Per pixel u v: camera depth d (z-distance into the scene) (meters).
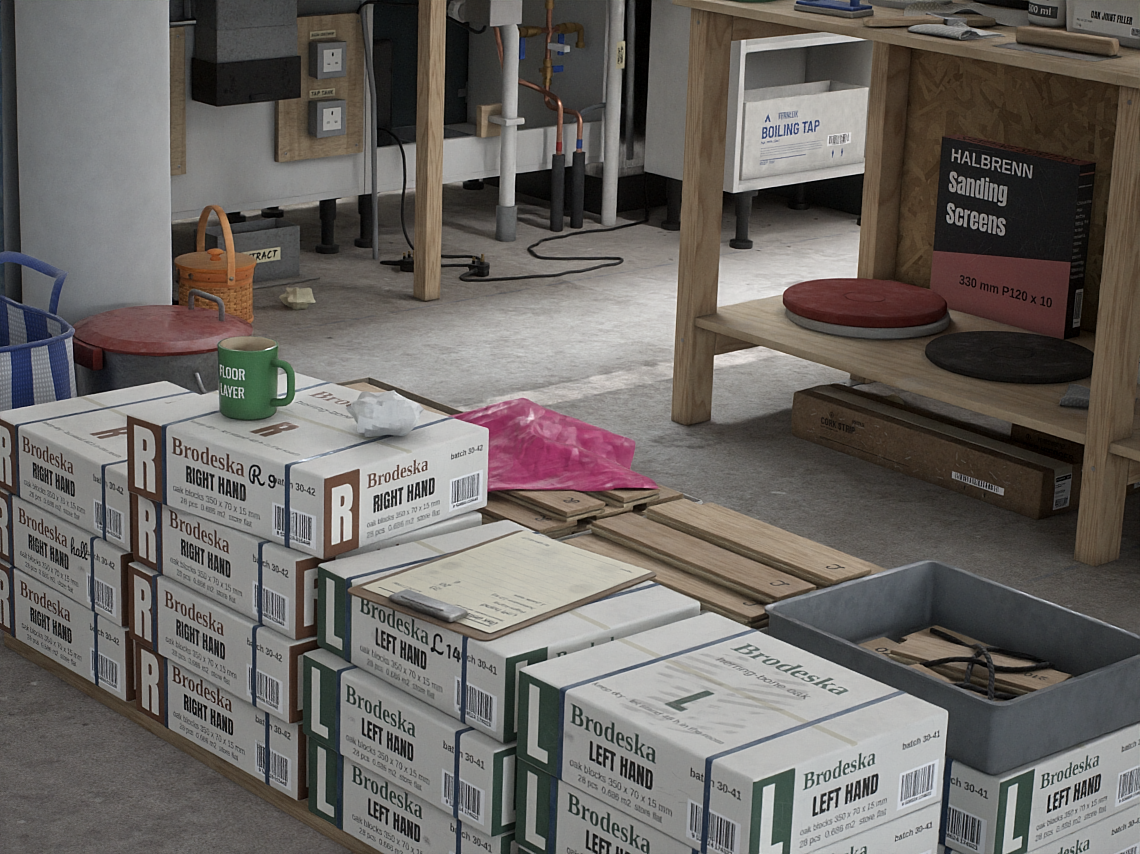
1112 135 4.924
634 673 2.881
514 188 6.561
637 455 4.891
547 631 2.994
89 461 3.552
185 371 4.122
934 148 5.262
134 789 3.410
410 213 6.866
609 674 2.875
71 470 3.593
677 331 5.058
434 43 5.792
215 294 5.642
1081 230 4.914
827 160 6.793
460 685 2.994
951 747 2.947
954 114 5.207
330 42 6.104
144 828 3.301
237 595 3.308
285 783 3.301
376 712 3.095
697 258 4.993
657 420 5.116
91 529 3.579
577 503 3.537
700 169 4.939
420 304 5.936
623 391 5.306
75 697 3.695
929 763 2.812
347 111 6.236
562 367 5.464
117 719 3.626
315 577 3.222
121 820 3.320
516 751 2.955
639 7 6.824
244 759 3.363
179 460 3.337
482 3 6.084
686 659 2.927
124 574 3.524
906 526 4.549
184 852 3.240
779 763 2.663
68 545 3.621
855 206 7.038
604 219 6.807
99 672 3.612
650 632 3.003
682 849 2.726
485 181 7.265
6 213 4.471
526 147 6.671
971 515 4.620
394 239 6.564
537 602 3.073
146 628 3.470
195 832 3.295
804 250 6.610
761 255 6.538
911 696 2.846
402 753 3.068
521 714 2.894
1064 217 4.909
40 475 3.661
